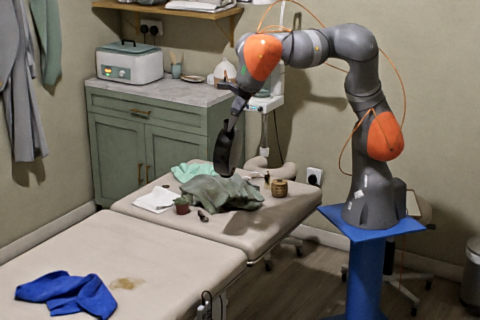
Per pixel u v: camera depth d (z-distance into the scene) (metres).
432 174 3.456
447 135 3.348
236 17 3.760
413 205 3.211
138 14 4.113
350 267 2.903
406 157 3.500
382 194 2.708
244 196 2.781
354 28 2.430
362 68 2.449
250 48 2.247
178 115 3.694
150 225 2.694
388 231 2.719
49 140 3.879
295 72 3.678
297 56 2.347
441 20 3.184
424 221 3.150
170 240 2.579
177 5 3.641
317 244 3.939
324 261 3.760
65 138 3.987
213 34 3.876
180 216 2.768
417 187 3.522
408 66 3.339
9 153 3.644
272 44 2.233
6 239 3.746
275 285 3.533
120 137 3.978
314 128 3.729
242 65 2.289
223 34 3.841
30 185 3.821
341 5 3.418
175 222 2.726
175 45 4.042
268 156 3.951
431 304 3.370
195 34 3.941
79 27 3.908
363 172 2.720
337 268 3.690
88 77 4.053
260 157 3.410
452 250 3.534
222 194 2.781
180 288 2.270
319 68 3.595
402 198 2.800
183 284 2.292
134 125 3.878
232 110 2.332
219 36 3.859
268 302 3.388
